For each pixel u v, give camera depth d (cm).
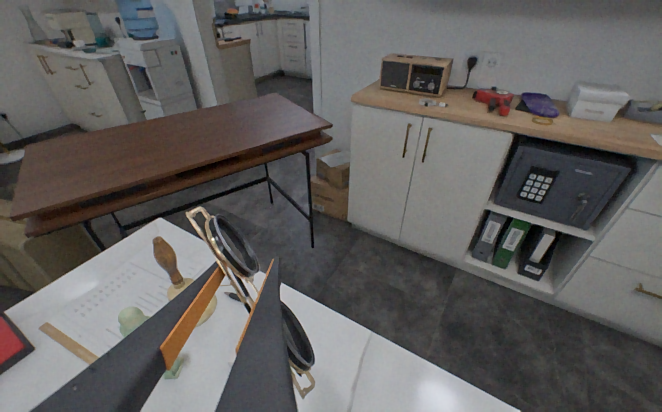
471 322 143.6
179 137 130.3
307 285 161.6
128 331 32.8
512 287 157.8
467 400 38.2
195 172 119.7
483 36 132.7
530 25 122.5
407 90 138.5
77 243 148.8
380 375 40.6
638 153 95.2
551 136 105.1
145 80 245.8
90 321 47.2
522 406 115.4
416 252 180.4
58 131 321.4
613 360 128.9
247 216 209.0
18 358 42.2
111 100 247.2
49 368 41.7
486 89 129.3
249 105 162.6
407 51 152.4
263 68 470.0
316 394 38.9
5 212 141.4
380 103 132.1
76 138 130.4
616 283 122.3
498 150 118.7
